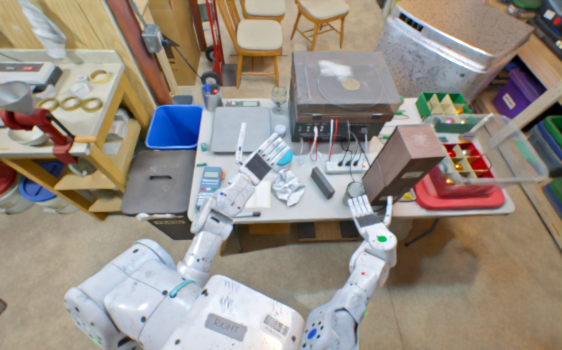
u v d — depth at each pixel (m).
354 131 1.194
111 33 1.259
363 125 1.193
